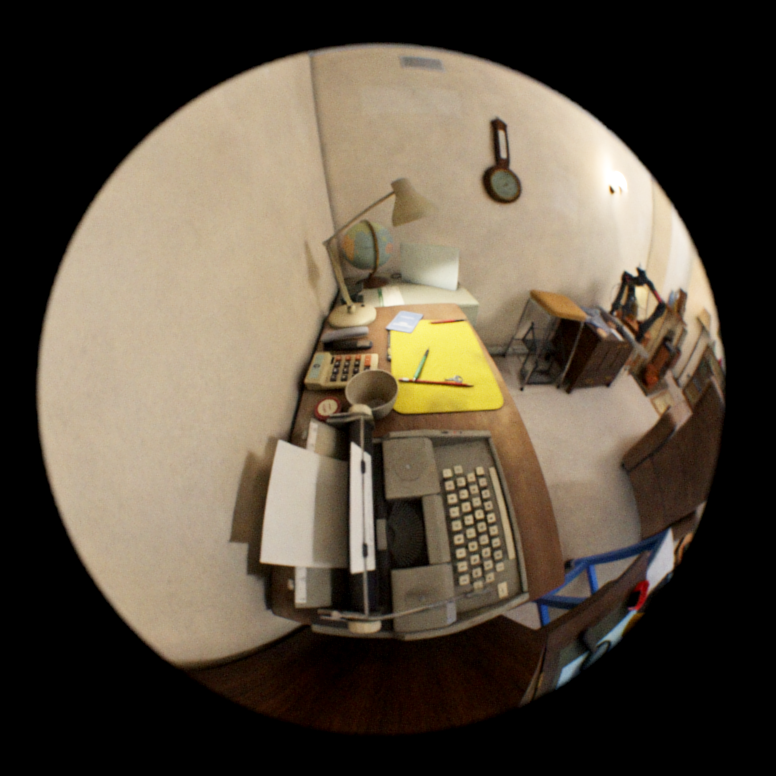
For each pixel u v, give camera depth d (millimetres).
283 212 381
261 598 193
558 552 197
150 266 98
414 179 719
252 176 217
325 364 518
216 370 234
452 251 746
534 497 277
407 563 200
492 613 134
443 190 755
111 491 52
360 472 240
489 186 673
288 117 204
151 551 69
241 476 260
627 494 604
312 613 154
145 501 90
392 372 510
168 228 102
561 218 708
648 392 994
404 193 369
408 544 221
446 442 331
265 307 363
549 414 1164
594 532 575
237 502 235
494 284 1170
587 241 754
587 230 689
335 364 519
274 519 181
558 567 177
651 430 495
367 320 671
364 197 801
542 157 415
